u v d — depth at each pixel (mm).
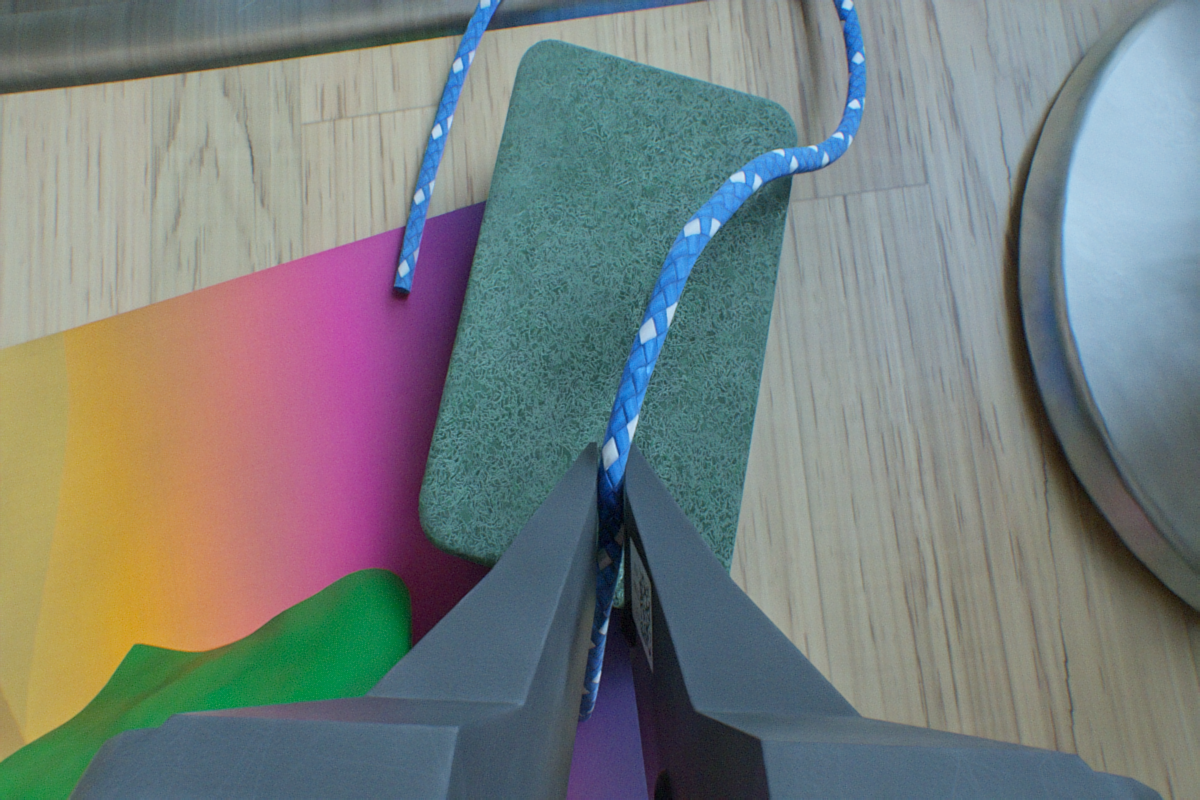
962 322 185
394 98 200
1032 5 197
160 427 187
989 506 178
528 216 157
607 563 122
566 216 157
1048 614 174
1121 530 171
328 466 183
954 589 175
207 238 196
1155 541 166
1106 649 172
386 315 189
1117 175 176
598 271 155
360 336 188
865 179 192
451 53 202
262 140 200
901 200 191
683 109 161
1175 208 174
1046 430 180
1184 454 166
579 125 160
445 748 51
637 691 109
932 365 184
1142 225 174
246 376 188
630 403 114
